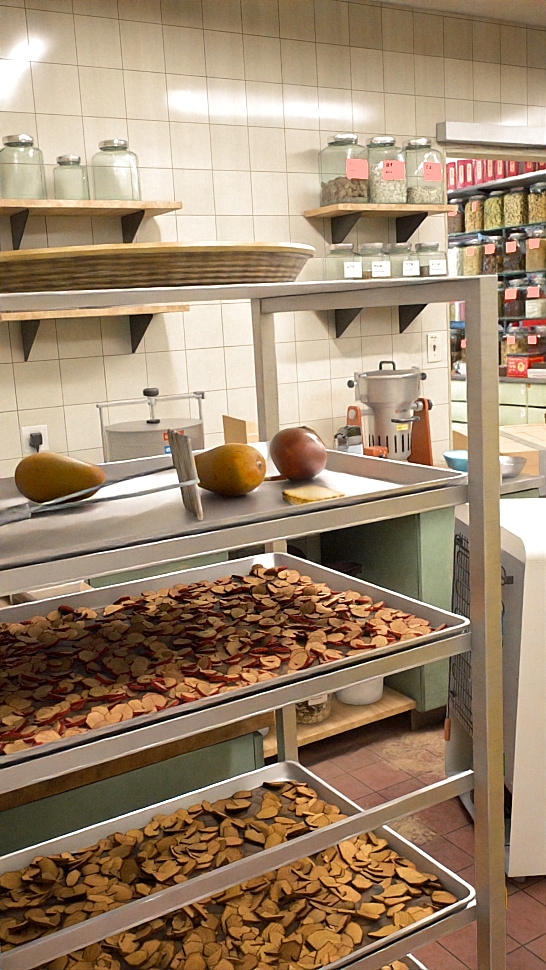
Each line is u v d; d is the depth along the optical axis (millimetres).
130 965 1042
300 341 3481
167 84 3089
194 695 929
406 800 1026
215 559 2687
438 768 2997
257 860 931
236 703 895
